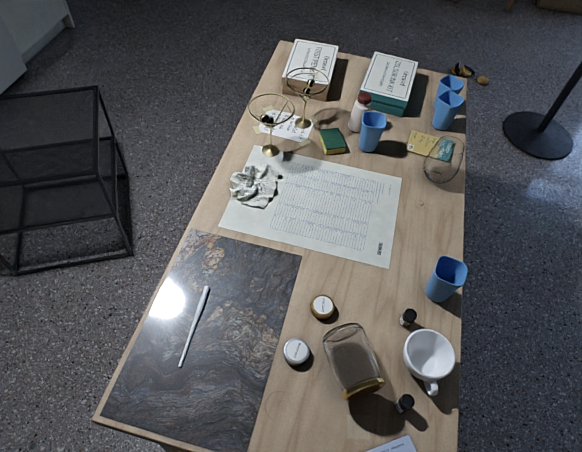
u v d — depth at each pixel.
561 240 2.198
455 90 1.280
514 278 2.048
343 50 3.068
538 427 1.661
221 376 0.854
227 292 0.960
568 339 1.882
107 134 2.440
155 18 3.166
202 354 0.877
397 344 0.915
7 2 2.487
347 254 1.038
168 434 0.788
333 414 0.827
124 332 1.782
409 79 1.359
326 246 1.048
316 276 0.998
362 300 0.970
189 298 0.946
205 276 0.980
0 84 2.502
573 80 2.332
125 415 0.802
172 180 2.272
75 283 1.896
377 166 1.217
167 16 3.191
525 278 2.052
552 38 3.354
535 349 1.846
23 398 1.610
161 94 2.669
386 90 1.320
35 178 1.516
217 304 0.942
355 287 0.988
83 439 1.543
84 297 1.860
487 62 3.098
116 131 2.458
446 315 0.962
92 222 2.087
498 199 2.334
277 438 0.796
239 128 1.273
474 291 1.994
